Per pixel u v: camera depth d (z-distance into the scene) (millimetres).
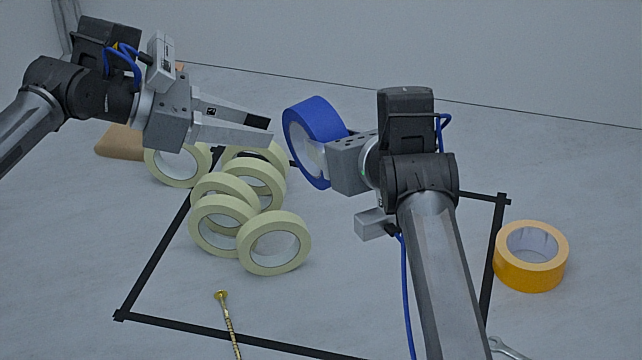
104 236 1522
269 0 1762
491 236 1512
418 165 883
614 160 1657
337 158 1023
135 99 1101
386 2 1697
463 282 790
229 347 1344
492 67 1726
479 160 1661
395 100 924
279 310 1397
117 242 1511
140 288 1433
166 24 1865
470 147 1689
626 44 1623
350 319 1382
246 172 1483
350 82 1835
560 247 1422
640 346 1338
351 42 1774
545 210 1559
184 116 1087
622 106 1705
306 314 1390
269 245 1502
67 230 1534
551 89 1722
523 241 1476
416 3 1682
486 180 1619
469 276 801
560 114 1752
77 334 1365
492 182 1615
